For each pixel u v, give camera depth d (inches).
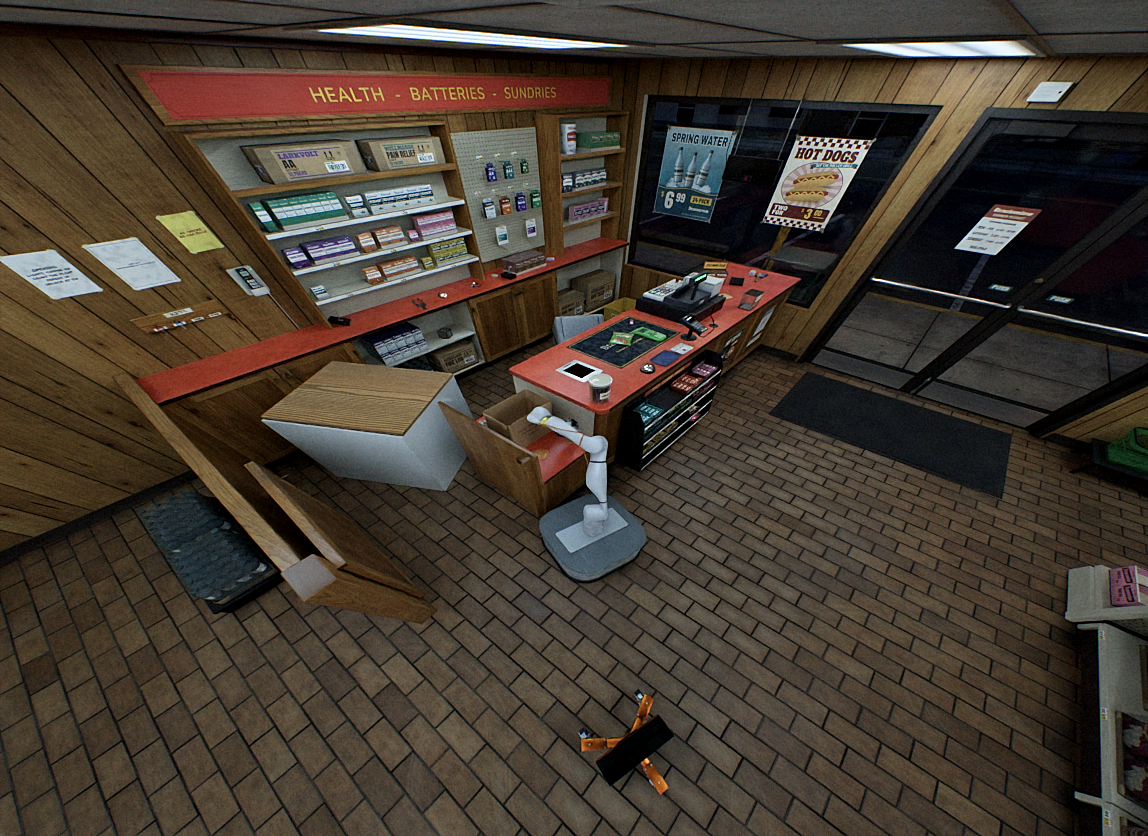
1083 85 67.57
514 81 89.88
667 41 55.70
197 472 55.99
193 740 59.09
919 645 70.42
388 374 85.34
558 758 58.08
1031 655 69.43
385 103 75.55
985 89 73.81
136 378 76.07
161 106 57.12
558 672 66.48
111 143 56.71
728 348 111.11
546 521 77.06
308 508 60.09
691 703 63.42
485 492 95.05
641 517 90.22
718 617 73.64
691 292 94.30
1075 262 84.38
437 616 73.10
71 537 84.44
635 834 52.34
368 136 77.54
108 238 62.23
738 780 56.51
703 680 65.87
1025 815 54.19
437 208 90.95
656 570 80.52
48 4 33.63
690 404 94.46
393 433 71.86
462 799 54.65
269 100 64.40
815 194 103.15
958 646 70.38
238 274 76.17
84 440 76.46
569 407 75.51
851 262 107.68
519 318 128.50
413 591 67.02
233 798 54.43
